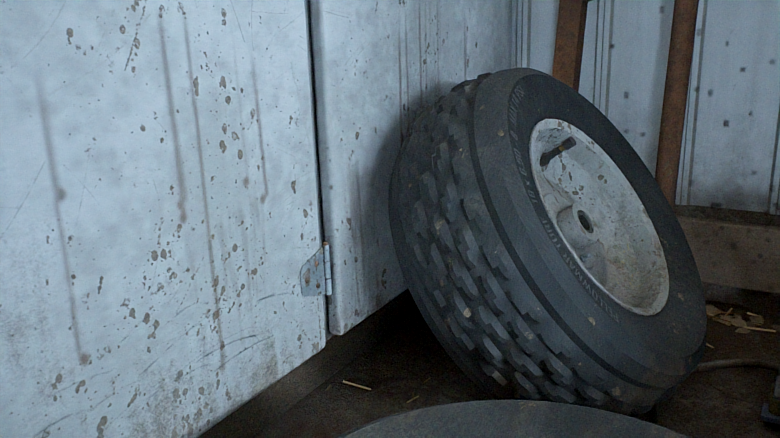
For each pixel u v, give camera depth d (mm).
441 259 660
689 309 774
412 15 804
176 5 518
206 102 553
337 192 718
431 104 866
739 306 1059
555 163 834
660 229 844
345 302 754
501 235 631
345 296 752
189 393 573
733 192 1027
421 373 901
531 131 741
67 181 459
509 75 748
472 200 645
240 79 582
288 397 825
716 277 1041
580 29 995
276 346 662
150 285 527
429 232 670
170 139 527
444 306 666
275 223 640
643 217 841
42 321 456
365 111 744
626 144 877
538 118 765
